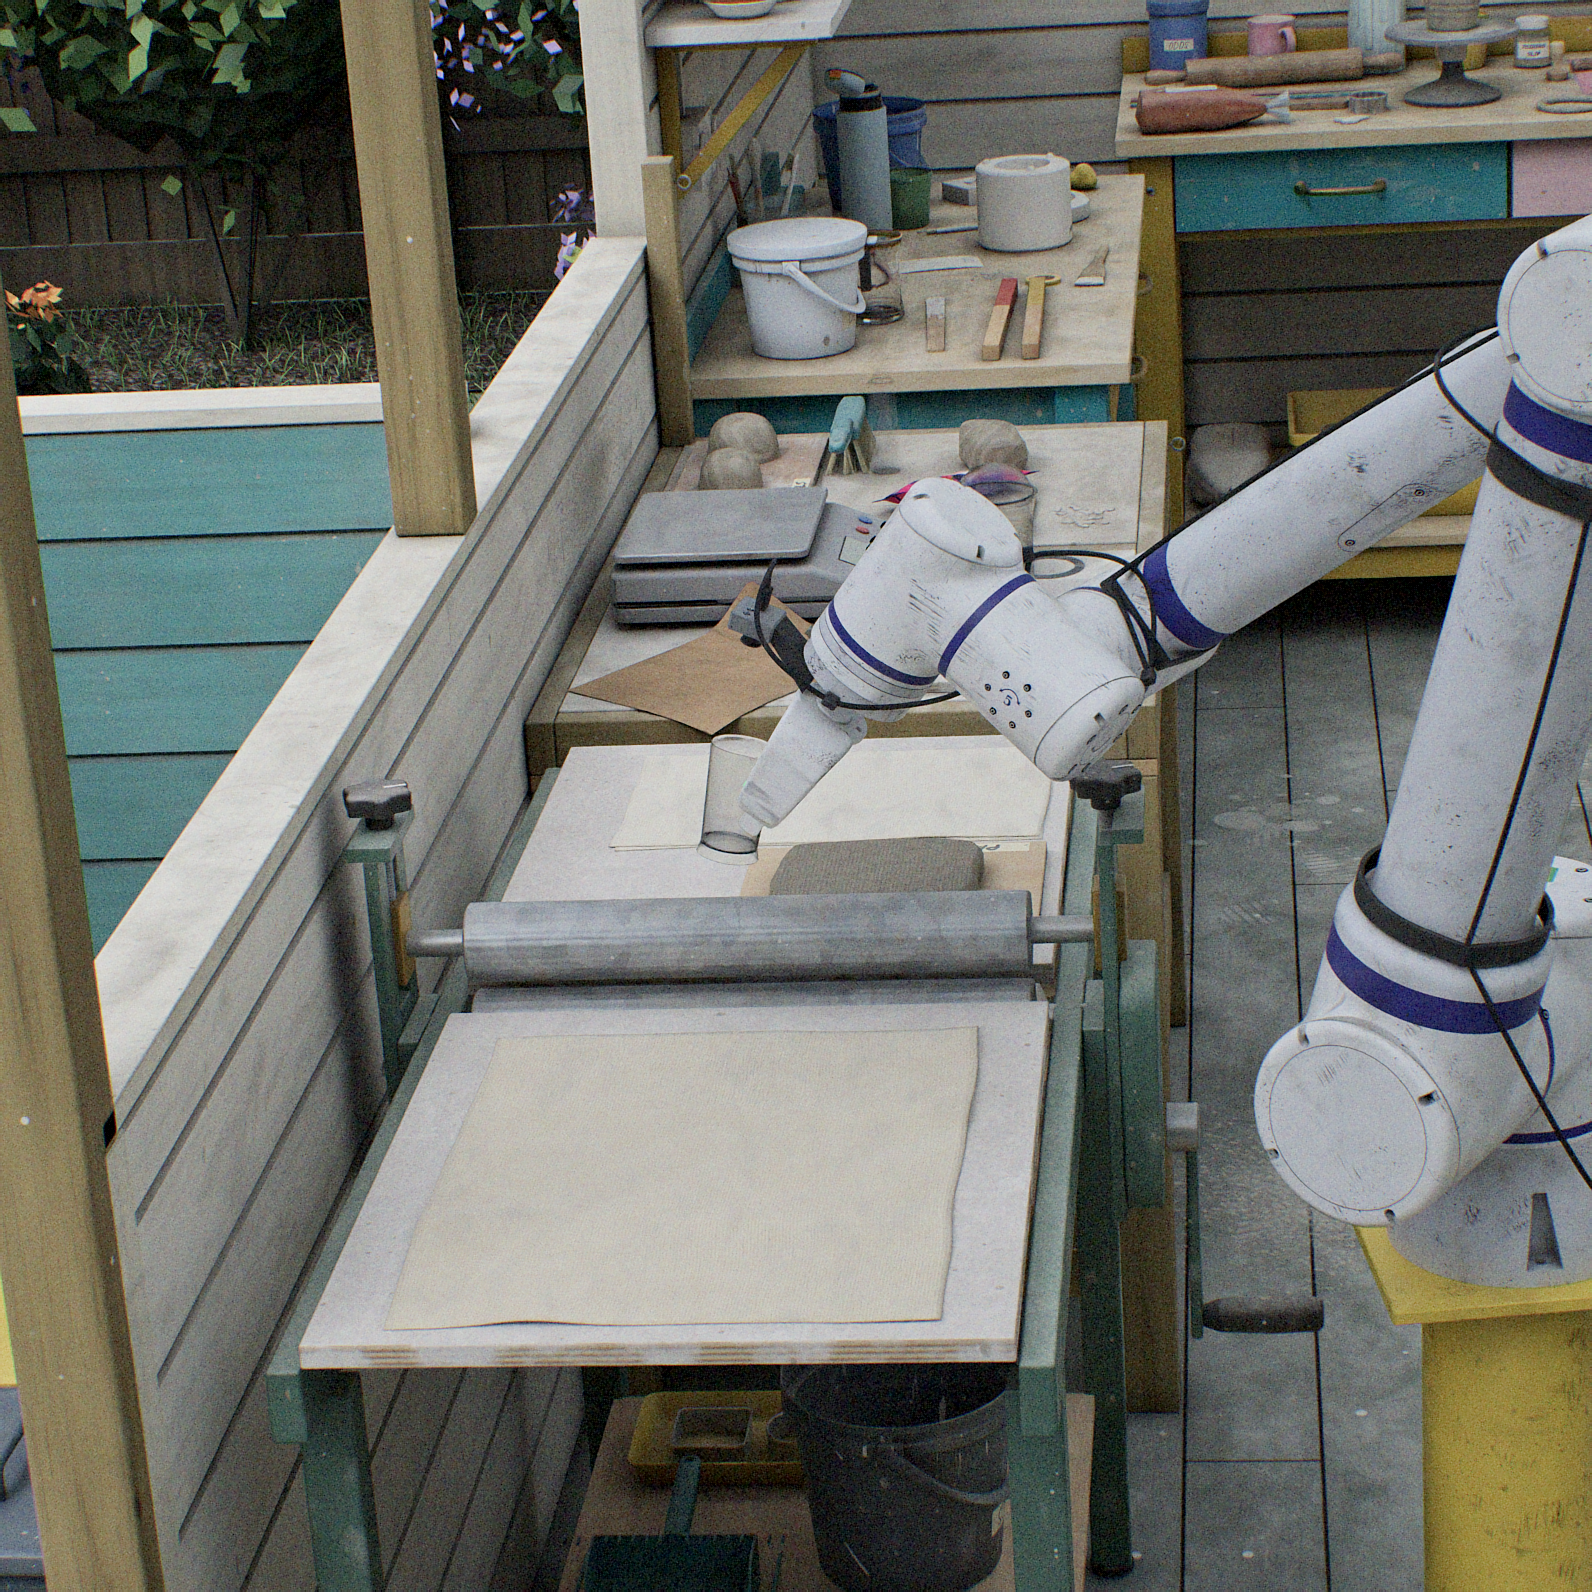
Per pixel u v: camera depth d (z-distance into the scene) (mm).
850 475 4798
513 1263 2737
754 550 4221
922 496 2909
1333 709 6302
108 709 4204
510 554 3966
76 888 2478
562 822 3569
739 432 4817
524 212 9500
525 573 4046
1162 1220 4128
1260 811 5891
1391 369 6986
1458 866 2685
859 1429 3419
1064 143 6902
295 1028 3032
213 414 4077
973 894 3129
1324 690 6393
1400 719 6237
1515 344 2515
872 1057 3027
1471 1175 2962
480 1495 3696
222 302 9647
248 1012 2892
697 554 4227
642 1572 3562
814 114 5988
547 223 9499
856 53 6882
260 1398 2899
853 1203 2792
